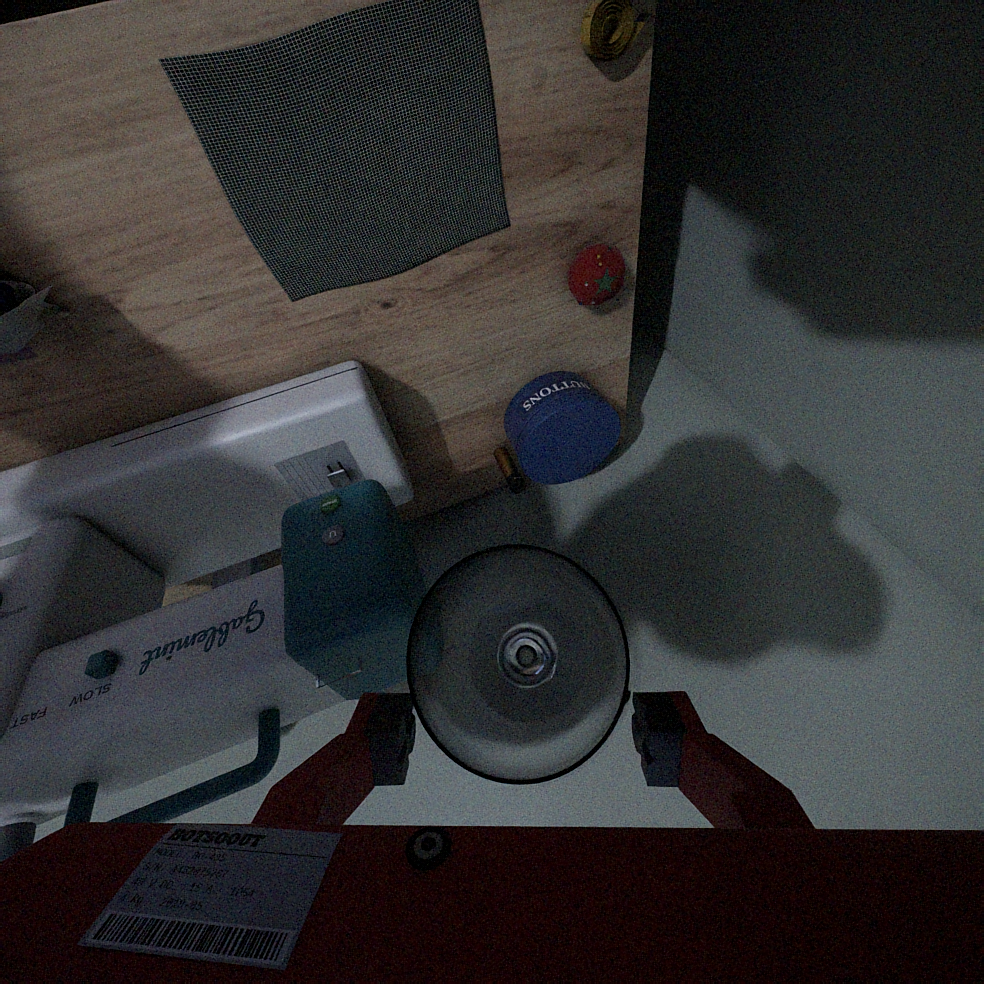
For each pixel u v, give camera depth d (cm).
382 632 30.8
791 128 49.9
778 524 60.0
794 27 46.1
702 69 58.2
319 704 35.3
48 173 31.5
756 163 55.5
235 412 43.3
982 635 47.9
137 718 29.1
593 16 33.9
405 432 56.5
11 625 33.0
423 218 40.8
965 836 8.3
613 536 62.6
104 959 7.0
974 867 7.7
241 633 31.2
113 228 34.5
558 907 7.4
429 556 65.0
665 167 70.8
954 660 46.8
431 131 36.8
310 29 30.8
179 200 34.7
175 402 44.9
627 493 67.1
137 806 49.4
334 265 41.1
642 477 68.6
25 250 33.8
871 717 44.6
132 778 33.7
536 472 58.3
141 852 8.5
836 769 42.4
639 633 53.4
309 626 30.2
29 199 32.0
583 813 43.1
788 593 53.8
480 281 46.5
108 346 39.7
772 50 48.9
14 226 32.7
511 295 48.7
